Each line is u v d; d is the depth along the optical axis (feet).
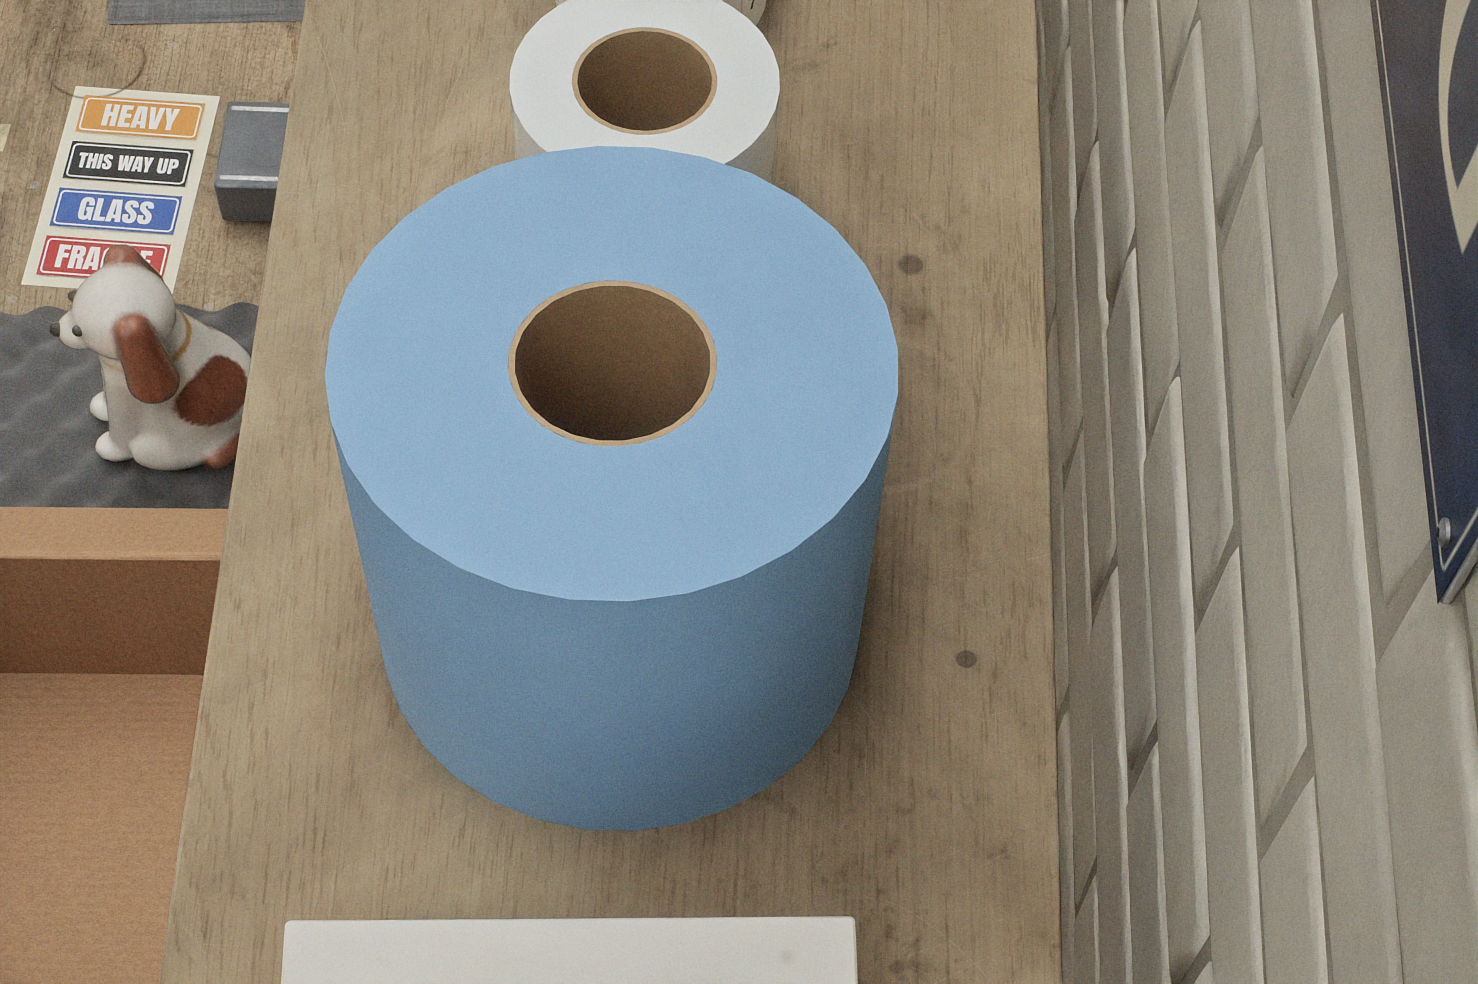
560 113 3.302
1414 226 1.997
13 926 6.137
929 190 3.654
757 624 2.761
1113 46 3.764
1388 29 2.099
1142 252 3.451
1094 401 3.822
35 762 6.342
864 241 3.609
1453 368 1.873
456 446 2.703
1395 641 2.049
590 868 3.154
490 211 2.848
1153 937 3.122
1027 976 3.096
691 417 2.745
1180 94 3.171
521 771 3.064
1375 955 2.085
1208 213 2.984
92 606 6.121
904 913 3.132
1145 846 3.205
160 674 6.463
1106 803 3.526
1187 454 3.039
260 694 3.260
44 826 6.261
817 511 2.672
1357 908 2.150
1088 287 3.923
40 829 6.257
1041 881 3.155
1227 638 2.751
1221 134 2.903
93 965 6.093
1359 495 2.237
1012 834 3.184
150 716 6.407
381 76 3.737
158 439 6.569
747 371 2.753
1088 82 4.051
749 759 3.092
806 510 2.672
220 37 7.481
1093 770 3.702
